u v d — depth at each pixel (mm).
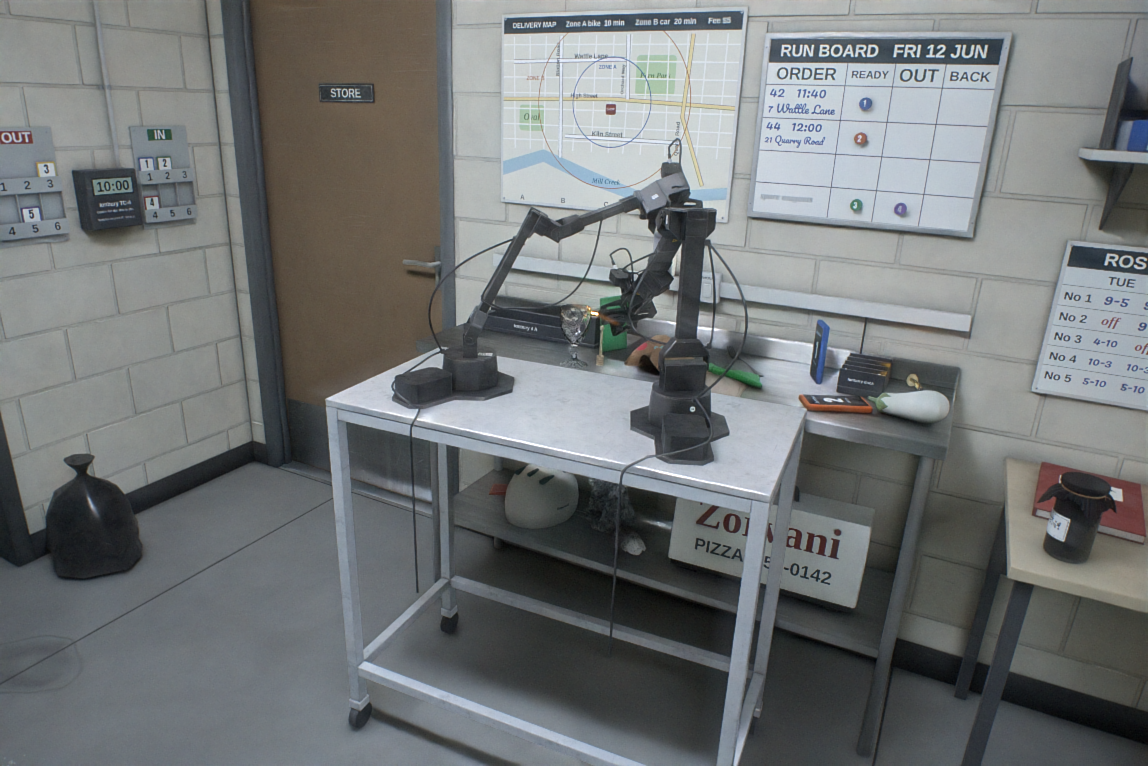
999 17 1716
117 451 2881
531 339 2293
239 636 2324
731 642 2376
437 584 2274
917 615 2212
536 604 2197
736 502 1350
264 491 3213
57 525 2514
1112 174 1688
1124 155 1470
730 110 2049
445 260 2648
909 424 1734
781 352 2165
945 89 1794
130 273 2796
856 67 1871
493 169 2461
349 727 1995
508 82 2337
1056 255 1794
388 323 2967
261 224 3099
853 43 1859
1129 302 1738
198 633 2329
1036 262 1818
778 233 2092
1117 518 1620
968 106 1782
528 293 2533
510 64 2317
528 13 2245
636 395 1771
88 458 2554
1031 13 1685
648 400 1742
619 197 2273
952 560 2120
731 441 1534
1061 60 1681
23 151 2390
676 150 2151
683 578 2132
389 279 2901
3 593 2474
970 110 1782
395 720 2025
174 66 2792
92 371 2736
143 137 2735
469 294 2648
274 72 2882
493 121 2412
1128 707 1995
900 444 1665
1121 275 1731
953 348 1965
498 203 2489
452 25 2387
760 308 2175
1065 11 1652
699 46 2039
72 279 2611
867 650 1873
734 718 1488
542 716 2057
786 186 2033
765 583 2064
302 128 2894
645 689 2167
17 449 2550
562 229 1652
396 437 3121
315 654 2261
